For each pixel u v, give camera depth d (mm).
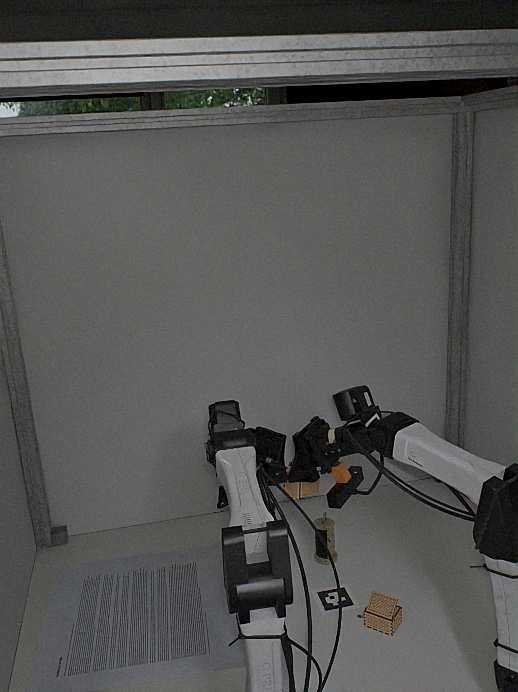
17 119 1459
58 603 1516
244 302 1720
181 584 1557
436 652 1302
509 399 1664
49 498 1750
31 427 1649
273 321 1750
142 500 1808
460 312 1824
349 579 1539
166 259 1648
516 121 1505
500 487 989
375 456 1925
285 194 1667
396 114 1632
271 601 910
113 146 1553
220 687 1248
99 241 1603
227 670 1288
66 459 1731
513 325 1610
